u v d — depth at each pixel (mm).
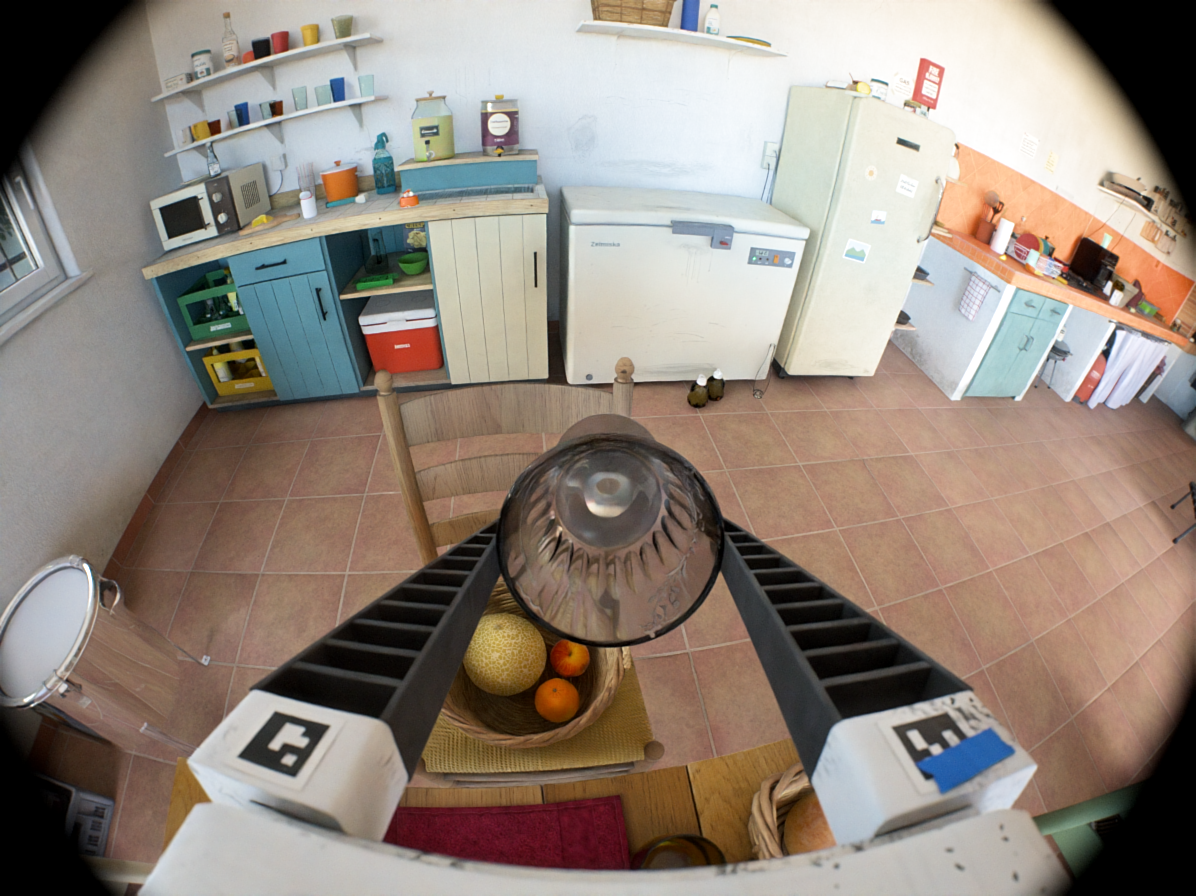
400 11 1280
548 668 780
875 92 1488
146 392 1476
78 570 646
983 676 1112
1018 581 1380
